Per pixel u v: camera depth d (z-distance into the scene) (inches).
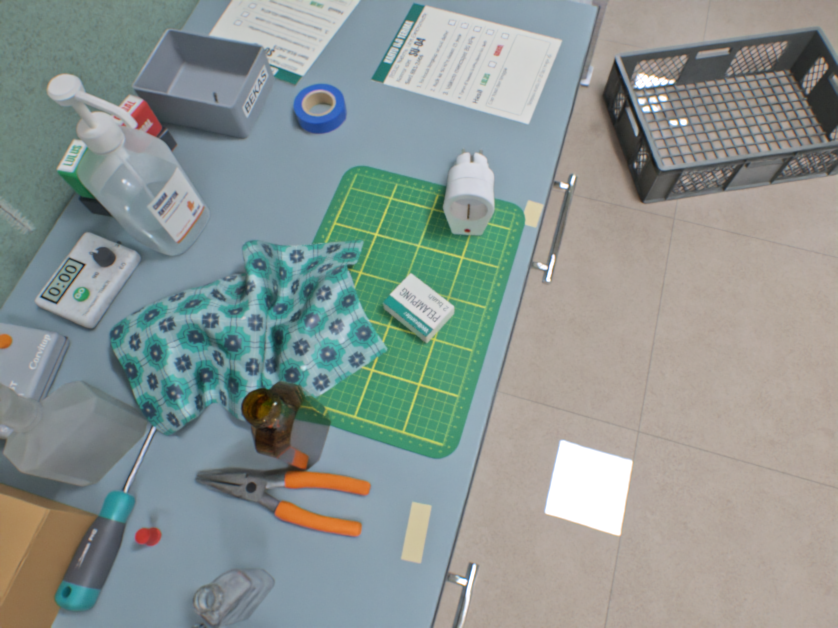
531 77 29.44
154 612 20.23
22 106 24.15
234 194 27.07
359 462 22.12
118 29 28.01
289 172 27.49
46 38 24.39
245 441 22.52
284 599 20.31
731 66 68.22
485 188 23.48
